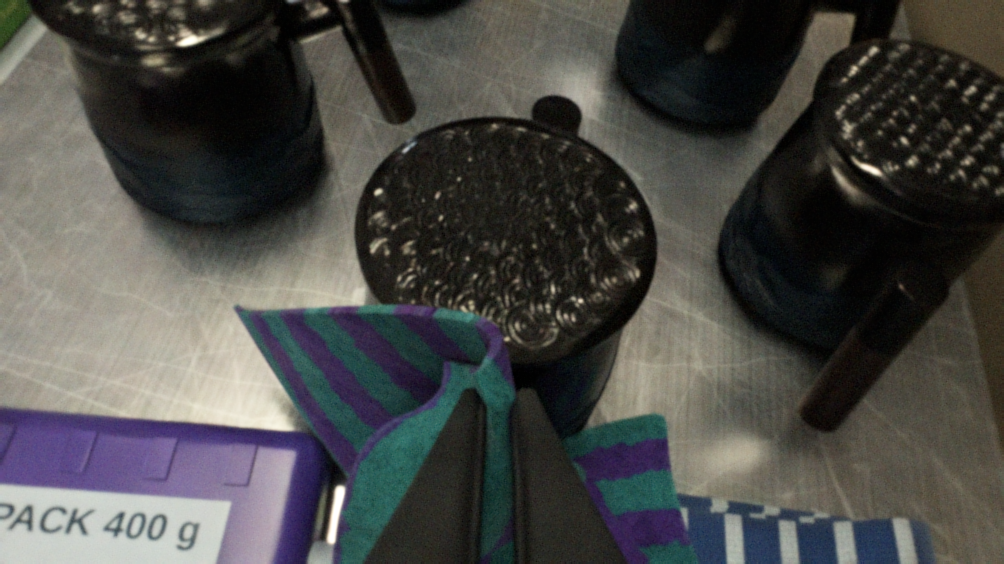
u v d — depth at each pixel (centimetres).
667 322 30.9
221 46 23.6
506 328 18.2
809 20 32.7
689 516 25.7
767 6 30.7
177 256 30.0
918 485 28.1
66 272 29.1
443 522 9.9
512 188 20.5
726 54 32.6
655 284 31.9
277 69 26.4
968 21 40.4
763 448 28.2
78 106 33.9
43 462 21.8
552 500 10.5
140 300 28.8
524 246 19.5
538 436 12.4
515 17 40.9
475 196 20.3
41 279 28.8
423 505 10.3
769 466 27.8
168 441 22.4
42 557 20.3
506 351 13.5
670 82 34.7
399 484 14.7
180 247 30.3
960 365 31.3
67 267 29.2
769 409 29.1
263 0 24.1
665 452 25.9
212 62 24.1
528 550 9.6
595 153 21.9
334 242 31.3
